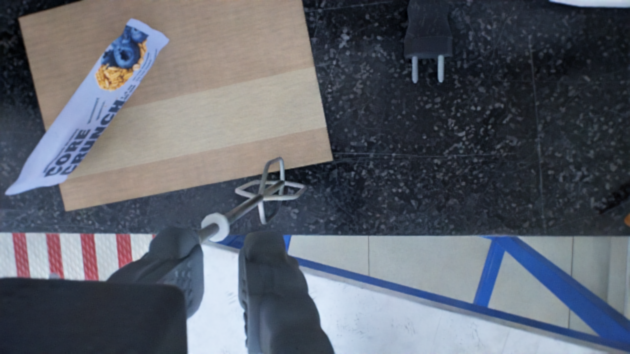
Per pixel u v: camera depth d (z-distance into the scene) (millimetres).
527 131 333
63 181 374
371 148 347
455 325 443
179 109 356
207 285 467
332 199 355
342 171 352
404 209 350
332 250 1286
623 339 513
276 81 345
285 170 357
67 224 383
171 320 62
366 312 452
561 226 338
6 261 1402
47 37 361
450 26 331
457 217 346
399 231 352
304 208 358
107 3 353
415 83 338
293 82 344
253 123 351
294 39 340
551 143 332
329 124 349
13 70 372
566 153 332
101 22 355
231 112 352
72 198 375
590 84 324
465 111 336
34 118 375
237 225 366
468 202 344
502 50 329
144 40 320
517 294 1242
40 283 66
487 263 1045
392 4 333
